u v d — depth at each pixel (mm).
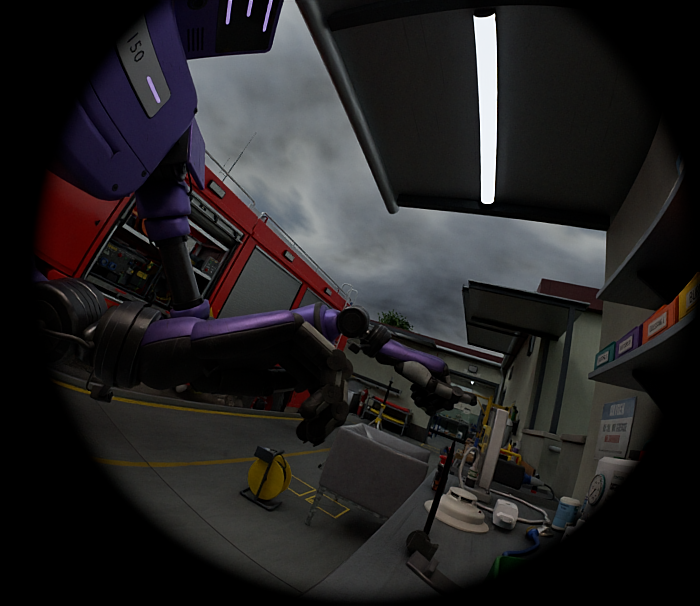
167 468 1773
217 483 1909
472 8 1061
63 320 224
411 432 8739
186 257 763
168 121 560
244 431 3337
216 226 3498
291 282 4842
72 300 235
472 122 1566
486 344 6820
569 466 1433
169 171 680
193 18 514
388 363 729
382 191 2309
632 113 1132
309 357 359
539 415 3290
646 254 710
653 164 1114
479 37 1105
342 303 6471
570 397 3256
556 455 2099
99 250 2344
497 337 6011
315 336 330
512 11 1009
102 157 439
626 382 797
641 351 579
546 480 2041
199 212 3261
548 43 1060
